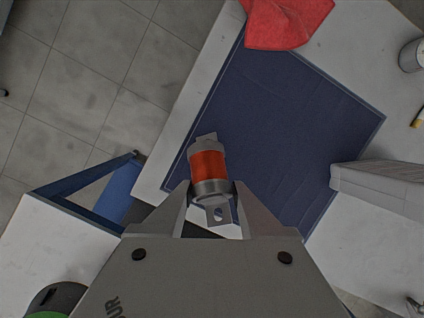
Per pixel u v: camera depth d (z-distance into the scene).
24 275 0.424
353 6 0.384
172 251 0.086
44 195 0.417
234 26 0.367
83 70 1.096
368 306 1.689
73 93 1.113
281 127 0.415
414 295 0.557
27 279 0.426
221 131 0.402
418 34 0.410
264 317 0.059
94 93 1.125
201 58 0.372
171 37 1.113
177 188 0.174
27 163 1.158
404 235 0.510
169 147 0.398
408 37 0.409
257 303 0.064
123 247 0.088
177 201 0.148
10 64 1.051
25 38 1.036
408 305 0.534
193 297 0.065
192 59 1.147
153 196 0.414
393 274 0.533
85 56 1.083
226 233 0.451
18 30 1.026
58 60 1.073
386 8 0.392
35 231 0.408
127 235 0.103
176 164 0.405
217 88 0.384
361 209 0.480
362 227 0.490
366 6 0.387
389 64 0.416
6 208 1.195
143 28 1.088
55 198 0.431
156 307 0.062
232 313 0.060
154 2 1.070
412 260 0.530
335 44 0.395
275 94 0.399
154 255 0.083
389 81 0.423
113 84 1.127
